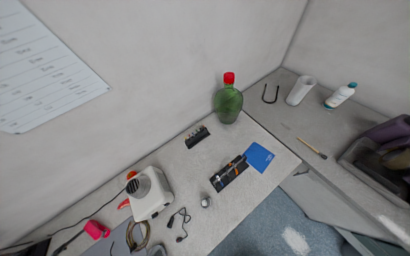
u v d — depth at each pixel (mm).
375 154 632
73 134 462
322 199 800
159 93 563
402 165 488
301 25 839
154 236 583
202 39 512
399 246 561
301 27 845
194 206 626
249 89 1017
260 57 845
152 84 514
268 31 718
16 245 603
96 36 330
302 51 919
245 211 588
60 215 688
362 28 642
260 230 1202
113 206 677
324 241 1106
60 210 691
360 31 652
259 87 1014
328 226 1154
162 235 581
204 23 473
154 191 553
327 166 644
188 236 566
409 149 539
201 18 455
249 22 595
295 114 834
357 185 585
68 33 299
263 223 1227
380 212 525
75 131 459
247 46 698
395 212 519
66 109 394
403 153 493
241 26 583
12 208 515
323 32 770
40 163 461
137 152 749
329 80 883
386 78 669
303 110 843
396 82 649
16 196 491
